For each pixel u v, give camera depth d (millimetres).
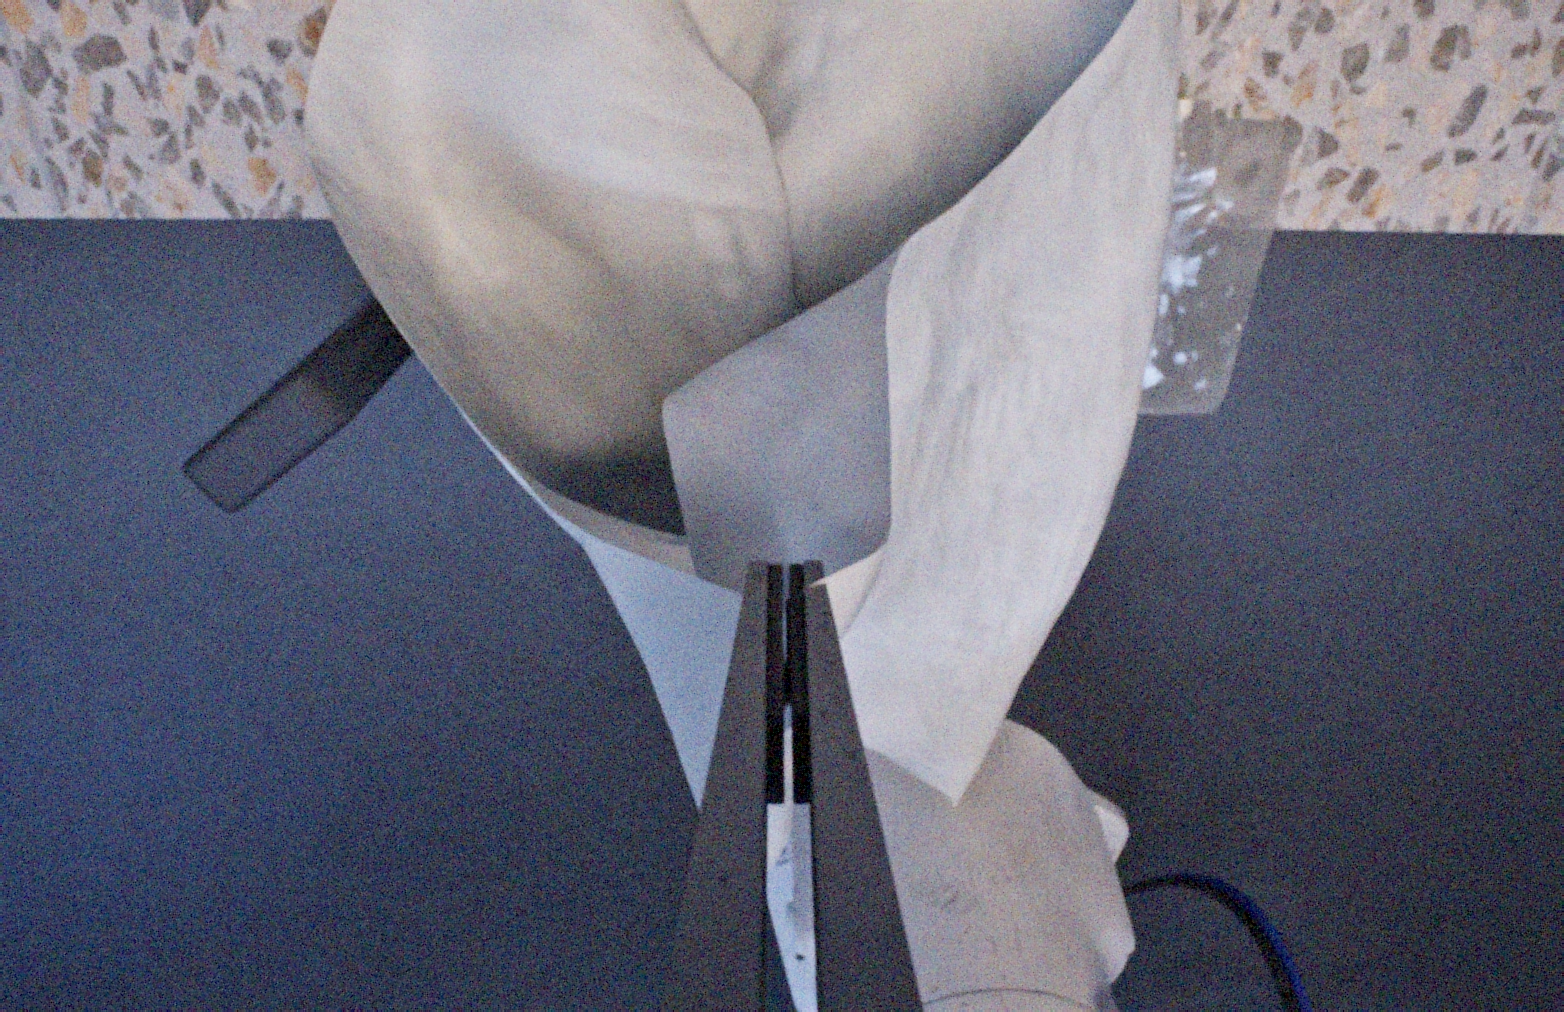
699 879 96
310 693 490
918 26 318
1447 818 529
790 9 335
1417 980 586
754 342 213
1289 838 535
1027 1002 373
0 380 418
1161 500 444
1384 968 582
